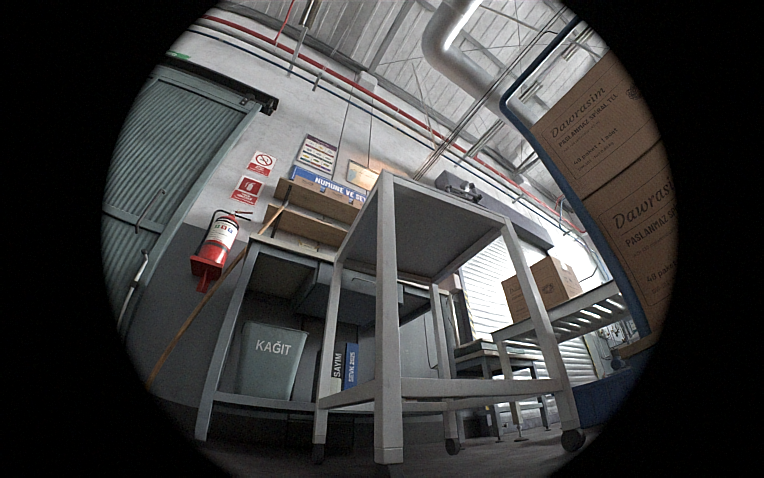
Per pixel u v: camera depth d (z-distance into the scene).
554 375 0.654
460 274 2.723
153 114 1.724
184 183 1.602
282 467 0.611
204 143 1.872
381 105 4.419
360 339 1.795
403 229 1.069
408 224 1.044
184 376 1.129
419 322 2.167
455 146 4.919
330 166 2.693
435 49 2.272
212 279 1.468
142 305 1.180
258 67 3.063
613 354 3.519
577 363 3.087
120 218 1.223
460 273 2.733
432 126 5.233
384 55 4.572
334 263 1.205
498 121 3.826
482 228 1.072
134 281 1.098
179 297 1.319
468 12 2.023
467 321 2.408
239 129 2.123
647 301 0.394
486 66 4.803
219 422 1.101
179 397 1.059
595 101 0.599
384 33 4.298
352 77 4.491
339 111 3.490
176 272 1.378
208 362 1.232
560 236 5.955
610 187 0.523
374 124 3.833
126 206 1.295
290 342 1.078
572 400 0.602
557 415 2.283
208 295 1.041
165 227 1.366
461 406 0.938
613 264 0.431
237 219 1.792
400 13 3.679
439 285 2.116
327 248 2.085
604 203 0.527
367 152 3.264
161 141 1.659
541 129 0.749
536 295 0.804
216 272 1.402
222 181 1.890
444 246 1.170
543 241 4.422
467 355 1.616
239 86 2.492
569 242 6.148
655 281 0.391
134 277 1.152
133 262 1.183
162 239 1.322
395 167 3.433
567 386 0.625
